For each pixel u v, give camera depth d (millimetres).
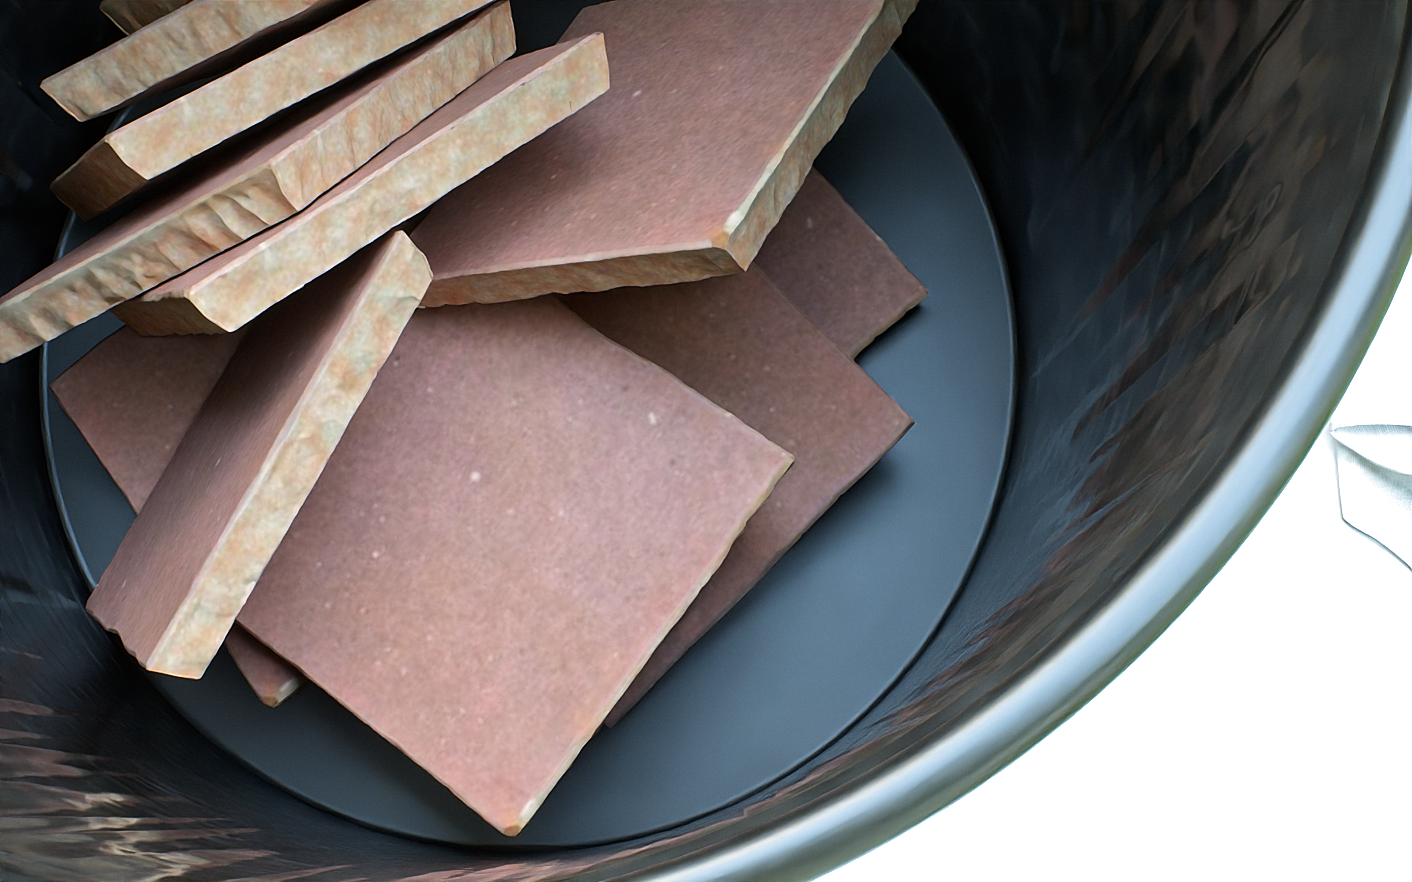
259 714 657
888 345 672
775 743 656
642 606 591
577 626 593
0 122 621
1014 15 592
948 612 661
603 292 644
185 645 542
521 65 581
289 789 654
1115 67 530
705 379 640
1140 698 658
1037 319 641
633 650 589
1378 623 661
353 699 601
